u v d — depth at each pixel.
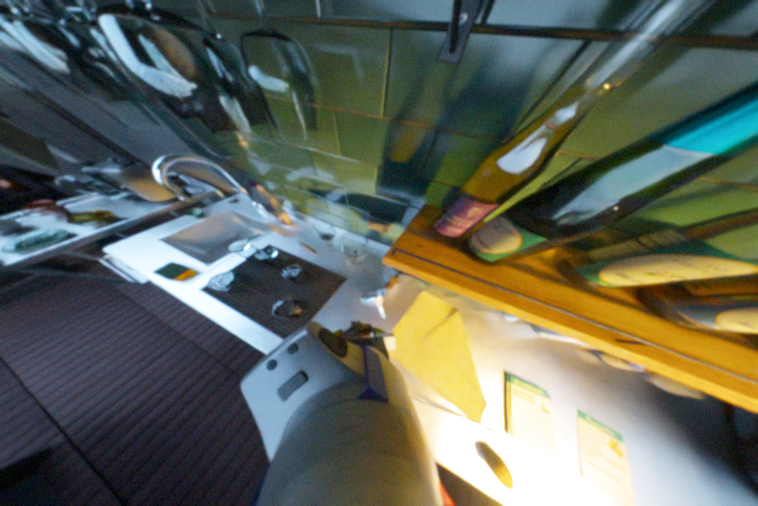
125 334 1.069
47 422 0.807
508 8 0.135
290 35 0.209
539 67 0.153
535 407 0.385
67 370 0.936
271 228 0.721
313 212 0.667
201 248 0.780
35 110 1.469
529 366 0.447
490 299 0.221
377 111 0.243
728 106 0.084
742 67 0.118
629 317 0.216
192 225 0.703
